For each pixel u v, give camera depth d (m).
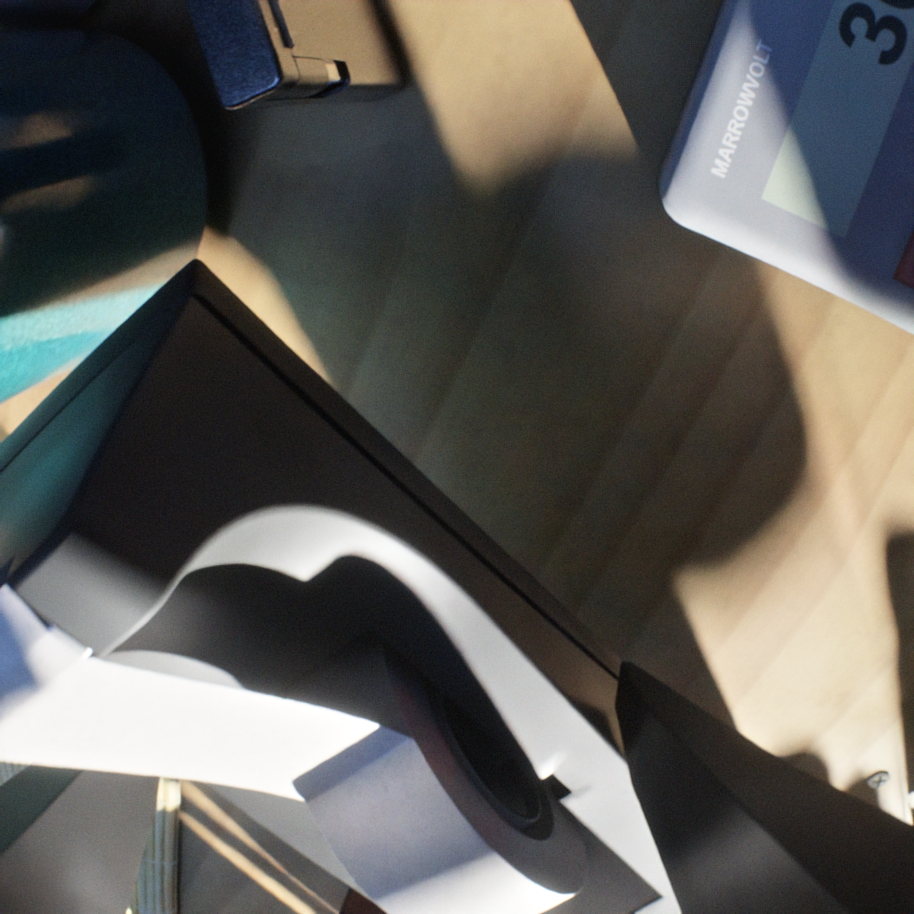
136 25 0.177
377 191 0.184
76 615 0.053
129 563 0.054
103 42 0.156
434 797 0.096
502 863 0.095
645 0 0.153
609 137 0.168
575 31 0.160
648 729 0.105
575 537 0.209
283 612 0.096
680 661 0.218
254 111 0.181
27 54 0.131
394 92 0.170
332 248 0.191
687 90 0.160
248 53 0.107
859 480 0.186
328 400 0.108
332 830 0.099
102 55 0.150
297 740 0.088
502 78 0.167
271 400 0.087
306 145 0.182
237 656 0.098
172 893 0.323
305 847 0.118
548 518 0.208
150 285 0.170
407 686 0.111
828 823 0.072
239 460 0.075
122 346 0.089
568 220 0.178
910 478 0.183
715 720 0.099
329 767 0.097
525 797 0.127
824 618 0.203
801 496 0.191
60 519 0.051
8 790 0.083
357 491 0.093
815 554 0.196
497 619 0.107
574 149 0.171
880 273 0.150
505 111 0.170
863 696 0.211
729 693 0.219
